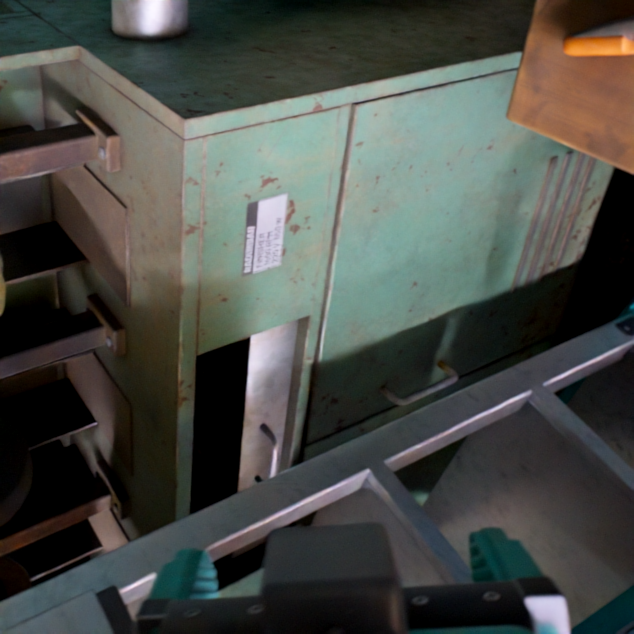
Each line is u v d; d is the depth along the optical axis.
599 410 1.146
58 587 0.690
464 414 0.890
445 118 0.854
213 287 0.798
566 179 1.042
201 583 0.252
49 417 1.170
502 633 0.177
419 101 0.820
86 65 0.852
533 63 0.561
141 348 0.920
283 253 0.827
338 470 0.814
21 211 1.056
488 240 1.018
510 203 1.002
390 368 1.049
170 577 0.247
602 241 1.229
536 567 0.220
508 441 0.981
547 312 1.202
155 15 0.860
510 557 0.227
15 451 0.994
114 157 0.823
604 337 1.013
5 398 1.203
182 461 0.915
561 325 1.338
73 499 1.124
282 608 0.171
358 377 1.019
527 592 0.205
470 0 1.055
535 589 0.206
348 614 0.168
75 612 0.612
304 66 0.807
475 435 1.033
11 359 0.916
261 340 0.915
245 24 0.937
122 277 0.906
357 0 1.045
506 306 1.127
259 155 0.742
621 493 0.851
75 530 1.347
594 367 0.998
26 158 0.797
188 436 0.898
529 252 1.086
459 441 1.265
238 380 1.110
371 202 0.860
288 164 0.768
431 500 1.150
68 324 0.967
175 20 0.875
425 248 0.955
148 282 0.848
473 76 0.845
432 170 0.887
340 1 1.039
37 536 1.094
